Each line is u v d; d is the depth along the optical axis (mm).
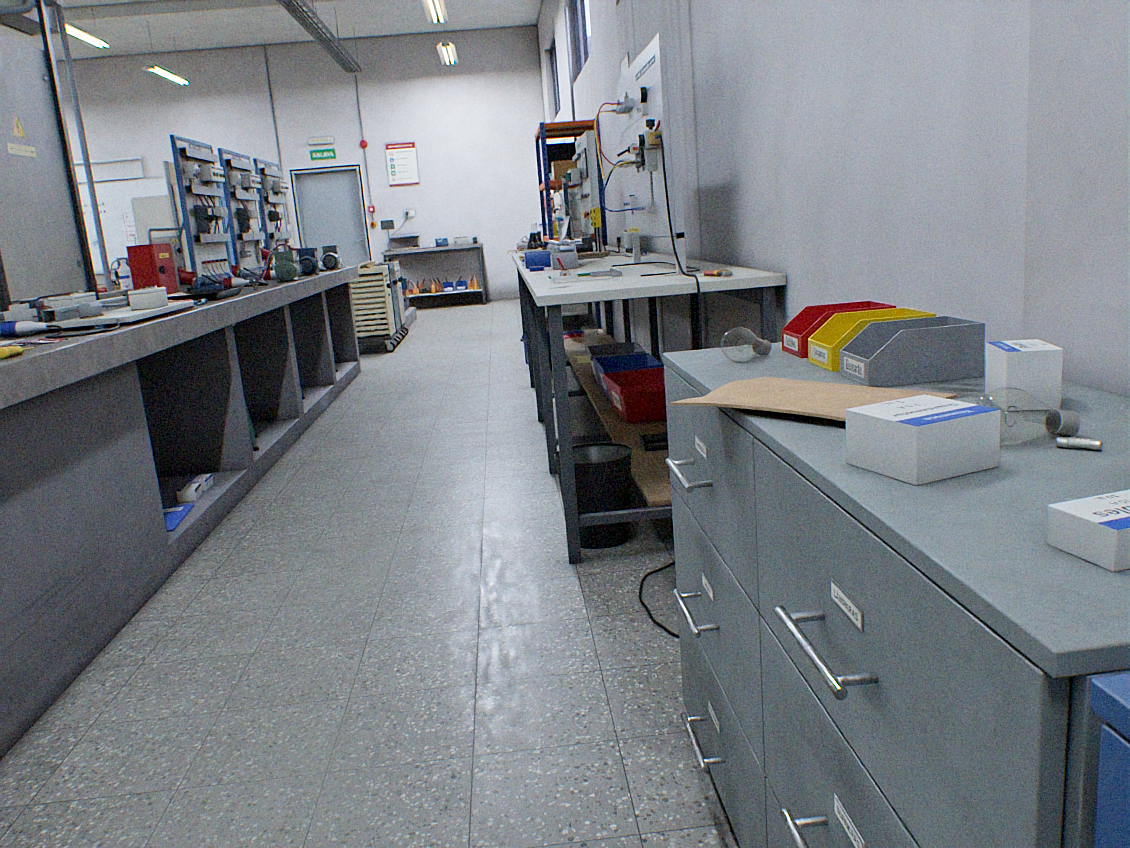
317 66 12489
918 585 667
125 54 12236
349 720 2018
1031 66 1187
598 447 3103
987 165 1535
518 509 3427
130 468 2777
